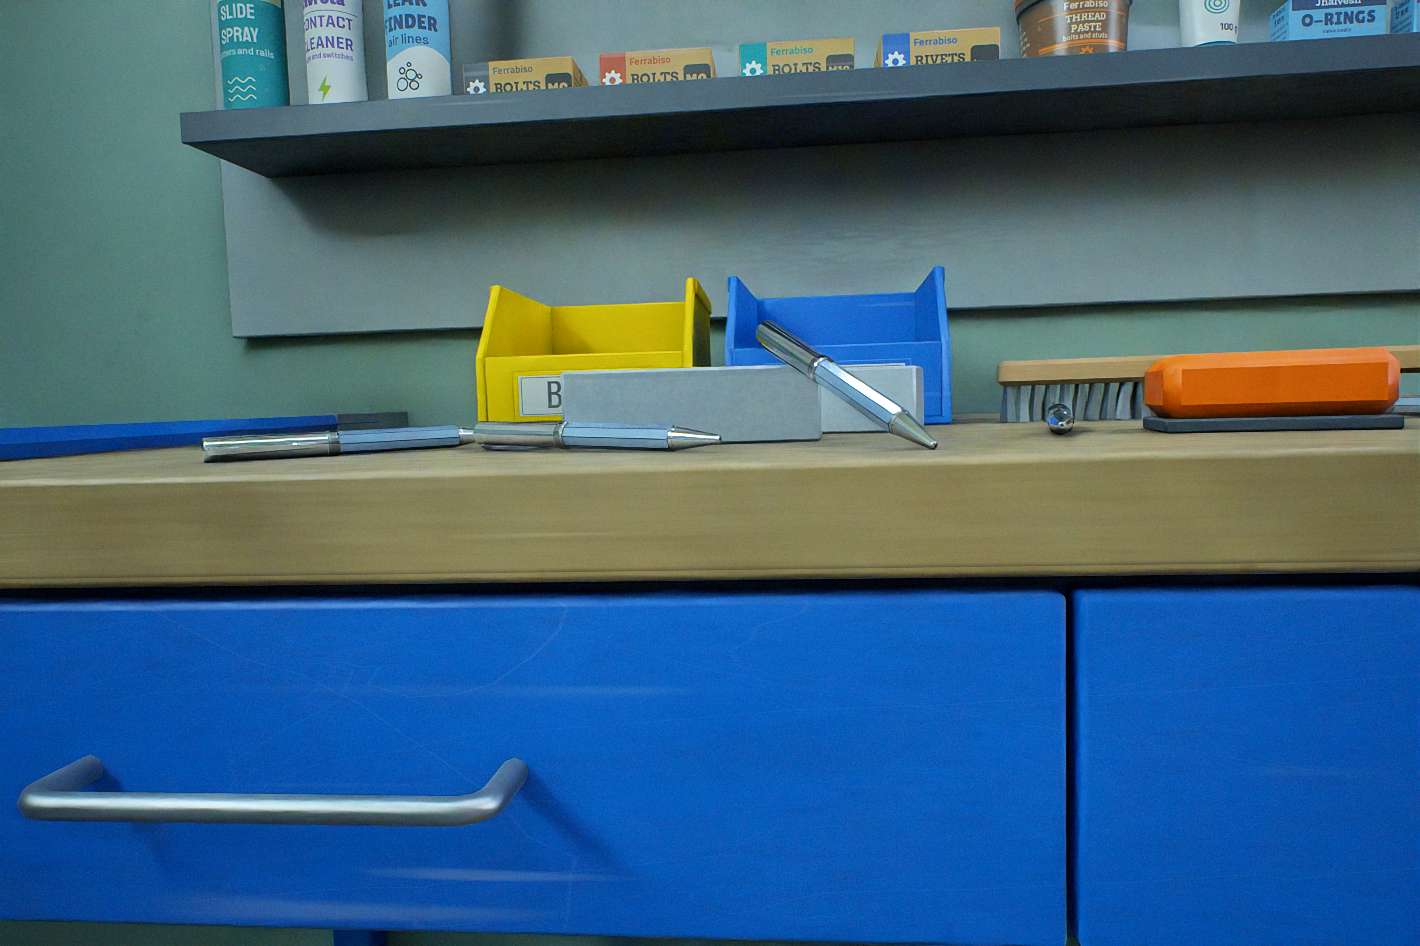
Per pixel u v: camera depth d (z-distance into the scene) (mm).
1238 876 312
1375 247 863
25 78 1000
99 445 576
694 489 316
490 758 334
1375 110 841
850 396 385
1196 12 763
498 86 815
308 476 330
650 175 923
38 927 1079
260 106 844
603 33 916
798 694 321
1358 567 298
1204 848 312
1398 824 305
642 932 334
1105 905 317
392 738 337
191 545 336
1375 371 392
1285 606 303
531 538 323
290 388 998
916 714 318
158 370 1011
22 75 1000
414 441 463
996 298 900
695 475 316
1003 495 306
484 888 338
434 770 337
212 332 1002
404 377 985
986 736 316
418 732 336
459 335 975
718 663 323
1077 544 305
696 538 318
